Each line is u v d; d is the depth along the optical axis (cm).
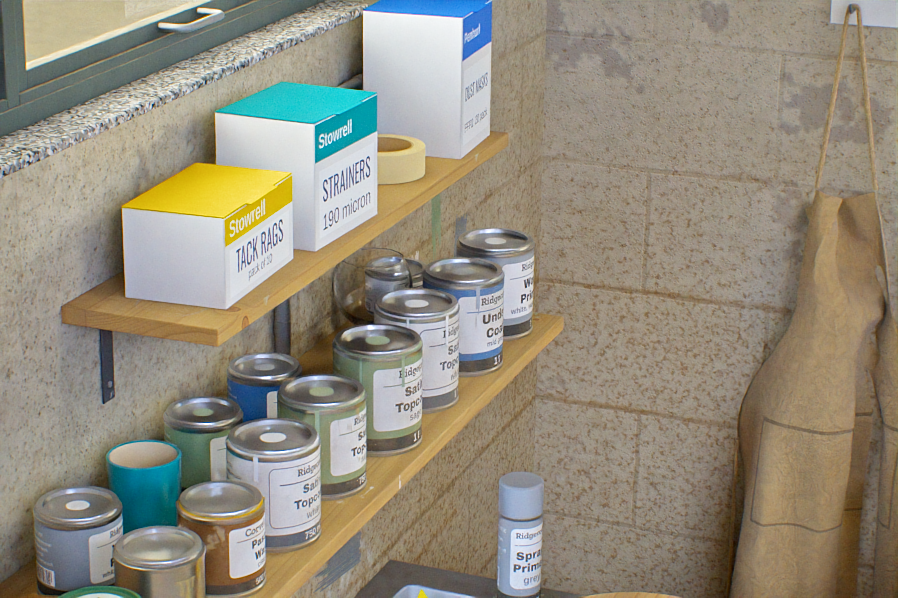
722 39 361.7
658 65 367.2
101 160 233.8
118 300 231.1
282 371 258.9
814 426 363.1
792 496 369.0
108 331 239.2
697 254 374.6
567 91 374.7
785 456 366.8
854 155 359.2
